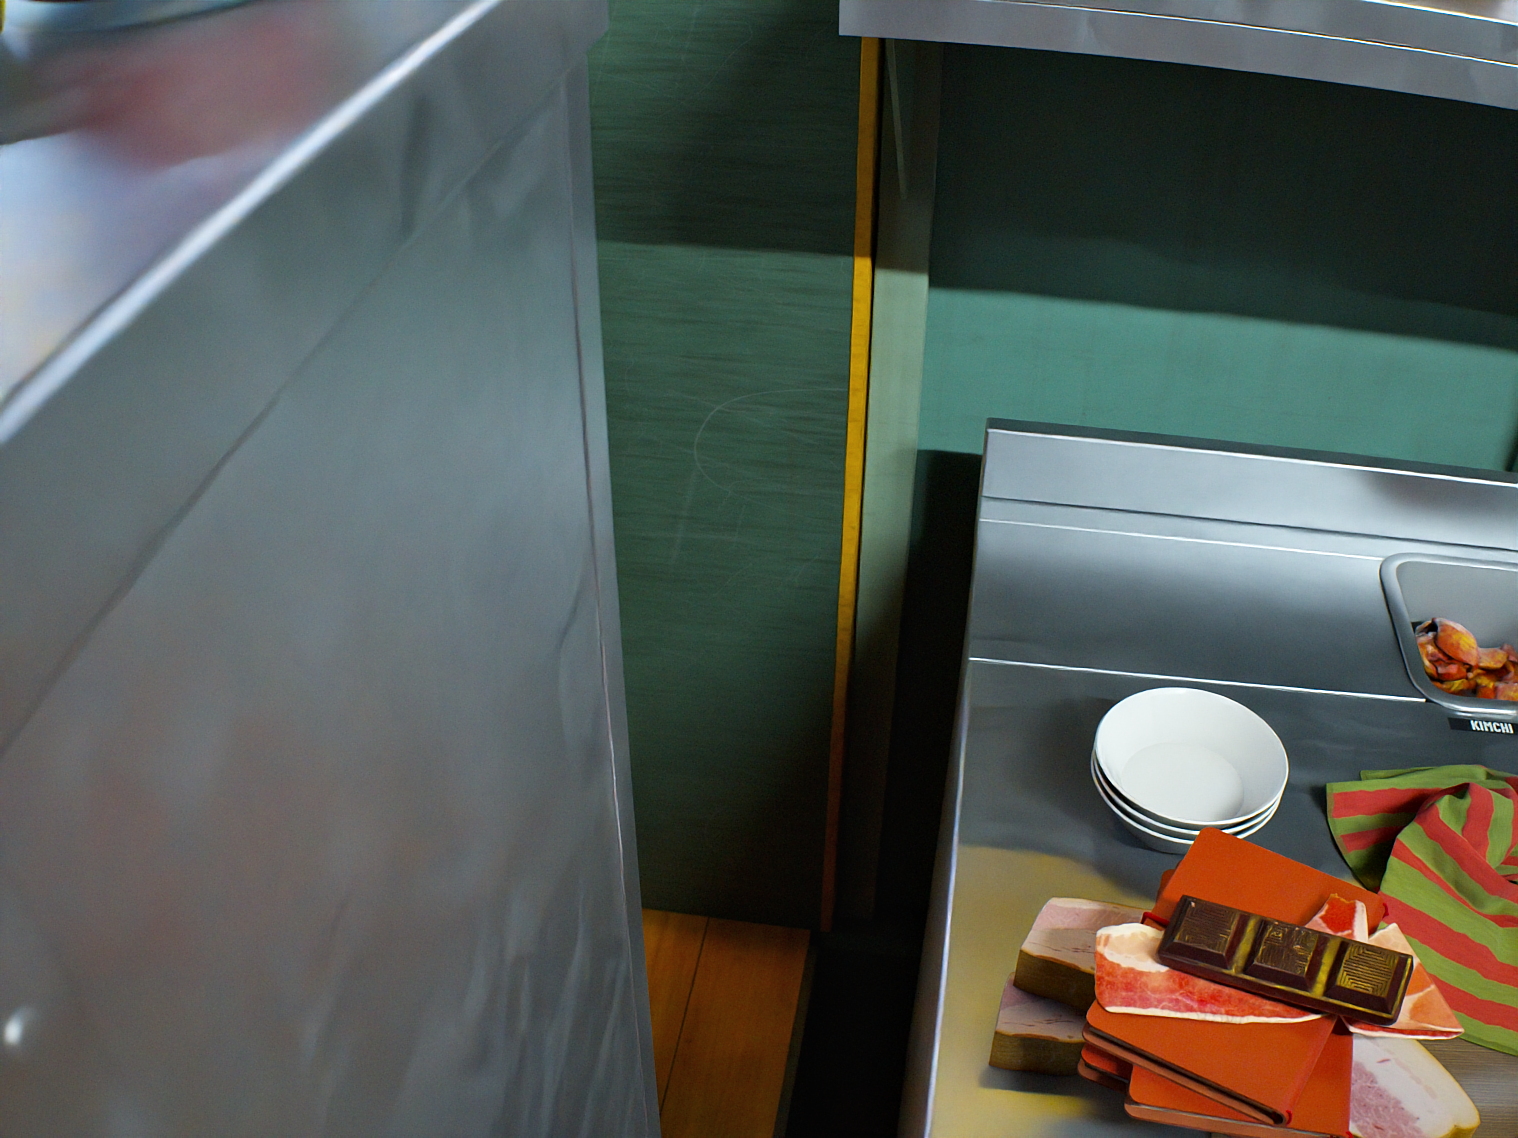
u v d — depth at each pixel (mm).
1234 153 976
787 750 1333
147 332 195
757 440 1138
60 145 246
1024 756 838
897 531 1192
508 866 432
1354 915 589
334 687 291
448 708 365
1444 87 619
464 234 340
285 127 246
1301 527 1024
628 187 1027
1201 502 1027
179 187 224
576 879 524
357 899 311
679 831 1426
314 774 284
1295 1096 530
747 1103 1310
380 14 309
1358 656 906
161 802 222
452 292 337
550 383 429
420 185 292
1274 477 1004
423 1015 362
